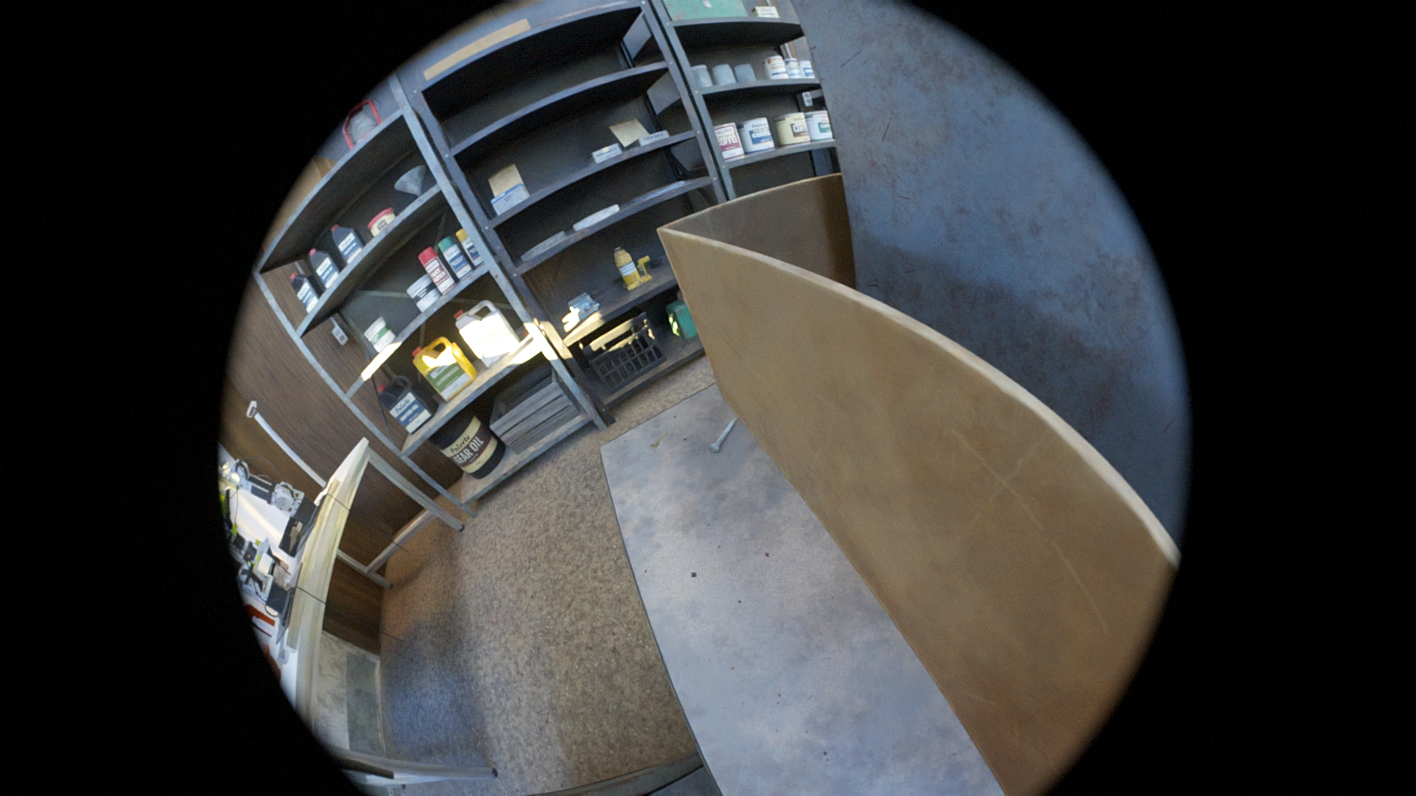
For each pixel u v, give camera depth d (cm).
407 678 95.7
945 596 9.5
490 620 108.7
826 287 8.4
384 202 77.4
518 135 88.7
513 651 97.3
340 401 113.0
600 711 77.6
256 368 63.9
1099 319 7.0
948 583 9.0
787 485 24.9
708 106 117.0
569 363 133.5
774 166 153.3
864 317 7.6
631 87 89.8
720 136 103.8
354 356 108.0
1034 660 5.1
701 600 21.2
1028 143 5.5
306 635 34.9
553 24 42.5
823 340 10.2
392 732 74.5
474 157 82.9
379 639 115.5
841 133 15.0
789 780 12.1
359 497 145.5
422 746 70.6
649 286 134.7
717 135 103.5
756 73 108.9
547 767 66.0
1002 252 10.8
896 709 12.9
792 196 22.1
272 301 43.2
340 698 63.6
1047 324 10.2
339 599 100.9
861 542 16.0
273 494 45.8
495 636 103.2
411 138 61.8
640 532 26.3
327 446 117.6
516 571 121.6
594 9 44.5
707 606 20.8
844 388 10.5
